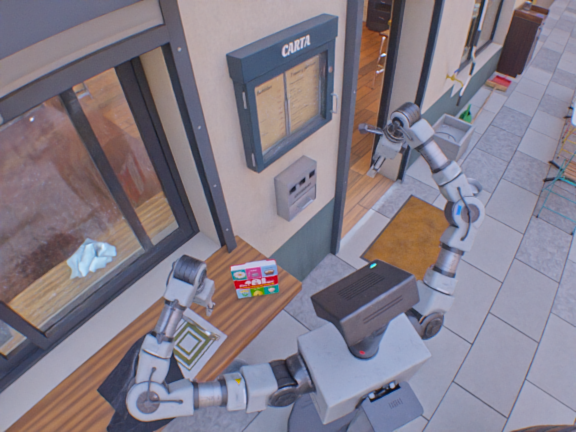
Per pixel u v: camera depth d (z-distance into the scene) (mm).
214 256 1498
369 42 5525
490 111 3963
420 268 2525
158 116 1125
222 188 1344
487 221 2798
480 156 3382
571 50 5486
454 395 1907
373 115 3963
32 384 1127
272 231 1825
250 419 1906
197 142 1054
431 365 2046
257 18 1050
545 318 2169
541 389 1855
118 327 1286
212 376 1166
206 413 1936
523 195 2979
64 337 1243
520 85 4436
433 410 1863
